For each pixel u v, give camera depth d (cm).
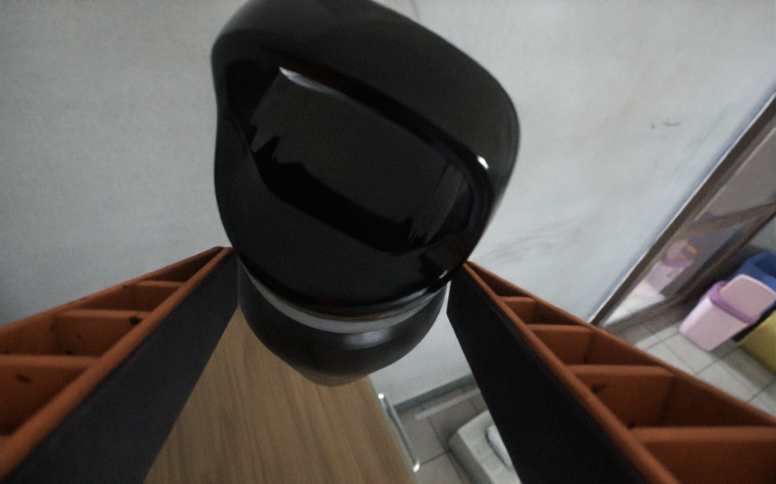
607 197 110.2
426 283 7.3
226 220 7.4
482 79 5.3
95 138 43.1
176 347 6.3
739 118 116.6
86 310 5.9
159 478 47.0
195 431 51.6
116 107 42.2
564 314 7.5
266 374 59.5
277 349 11.7
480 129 5.0
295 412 56.1
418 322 12.1
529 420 6.0
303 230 7.3
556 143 82.8
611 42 70.7
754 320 188.0
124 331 5.9
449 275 7.3
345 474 51.4
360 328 8.6
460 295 9.7
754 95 111.3
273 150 7.6
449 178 8.0
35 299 52.0
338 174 7.8
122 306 6.8
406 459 55.4
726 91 102.2
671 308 228.9
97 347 5.9
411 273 7.3
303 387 59.2
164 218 53.0
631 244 144.2
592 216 113.7
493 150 5.2
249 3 5.3
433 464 136.0
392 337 11.7
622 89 81.2
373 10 5.1
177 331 6.3
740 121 118.3
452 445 139.6
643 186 116.5
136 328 5.5
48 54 36.9
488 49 59.4
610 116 85.5
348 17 5.0
